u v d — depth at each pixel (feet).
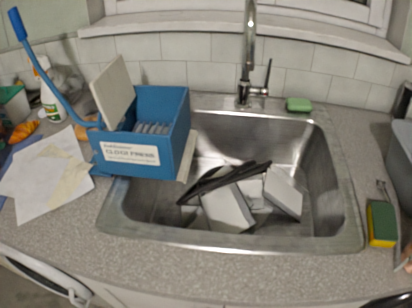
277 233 2.112
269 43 2.256
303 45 2.205
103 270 1.319
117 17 2.464
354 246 1.376
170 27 2.183
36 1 2.085
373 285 1.164
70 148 2.088
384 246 1.331
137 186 1.957
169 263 1.376
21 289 3.568
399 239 1.364
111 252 1.411
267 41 2.245
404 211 1.528
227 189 2.039
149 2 2.458
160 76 2.653
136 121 2.219
